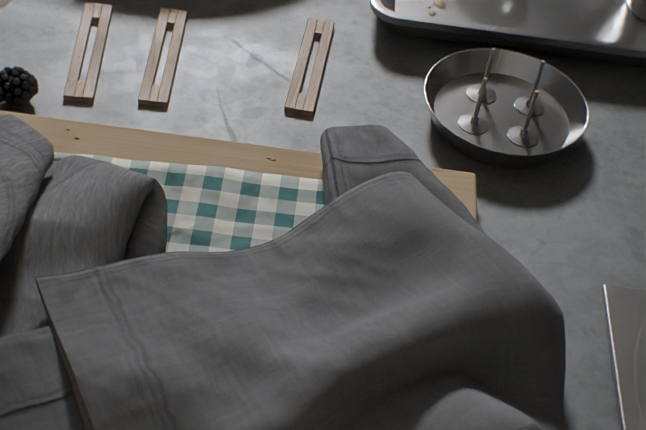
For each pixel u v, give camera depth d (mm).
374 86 555
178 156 486
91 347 384
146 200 439
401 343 388
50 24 562
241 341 392
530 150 527
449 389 393
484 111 544
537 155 510
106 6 572
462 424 376
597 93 571
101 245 418
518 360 410
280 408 369
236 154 491
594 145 541
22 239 421
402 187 444
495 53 564
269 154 493
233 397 379
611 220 505
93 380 373
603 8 620
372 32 587
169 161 483
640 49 571
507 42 580
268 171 485
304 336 403
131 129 495
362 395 383
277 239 446
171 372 381
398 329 391
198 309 404
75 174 446
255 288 422
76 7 574
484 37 578
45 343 384
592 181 522
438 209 436
